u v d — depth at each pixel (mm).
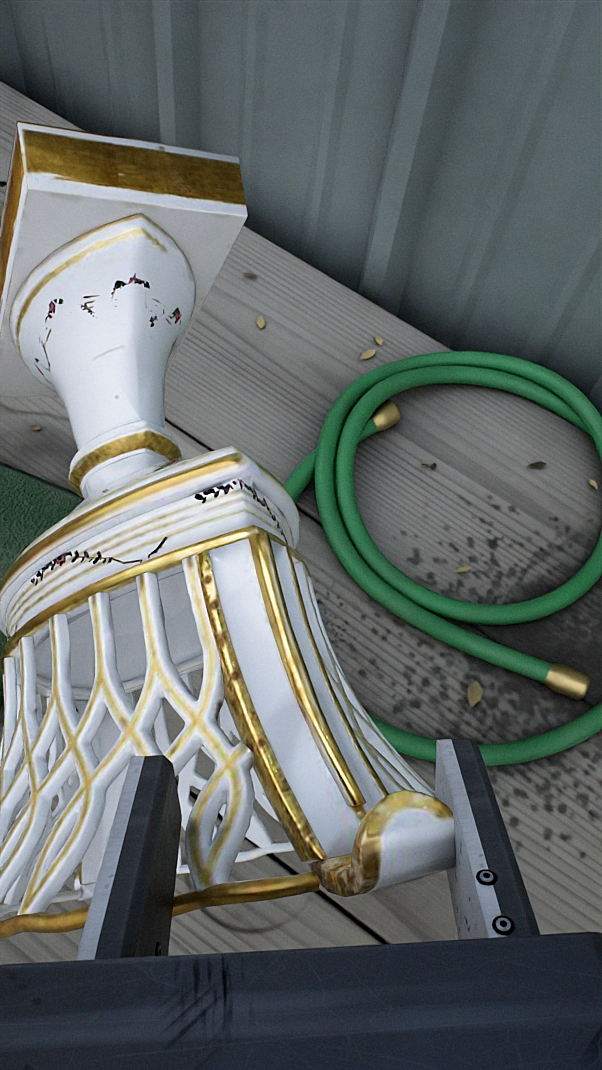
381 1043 113
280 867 517
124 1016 117
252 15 639
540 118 565
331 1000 118
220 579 224
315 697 202
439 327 765
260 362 694
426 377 679
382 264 724
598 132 550
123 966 124
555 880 529
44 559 266
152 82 757
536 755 552
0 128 792
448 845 168
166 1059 112
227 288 728
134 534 245
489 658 580
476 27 548
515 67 552
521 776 557
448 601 594
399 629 597
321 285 740
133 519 246
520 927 140
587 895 527
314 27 619
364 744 215
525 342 717
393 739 546
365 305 735
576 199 594
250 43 659
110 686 232
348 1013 117
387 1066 110
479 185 633
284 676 208
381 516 638
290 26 630
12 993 121
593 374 698
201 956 125
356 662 583
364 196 707
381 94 626
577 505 661
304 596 253
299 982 121
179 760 208
